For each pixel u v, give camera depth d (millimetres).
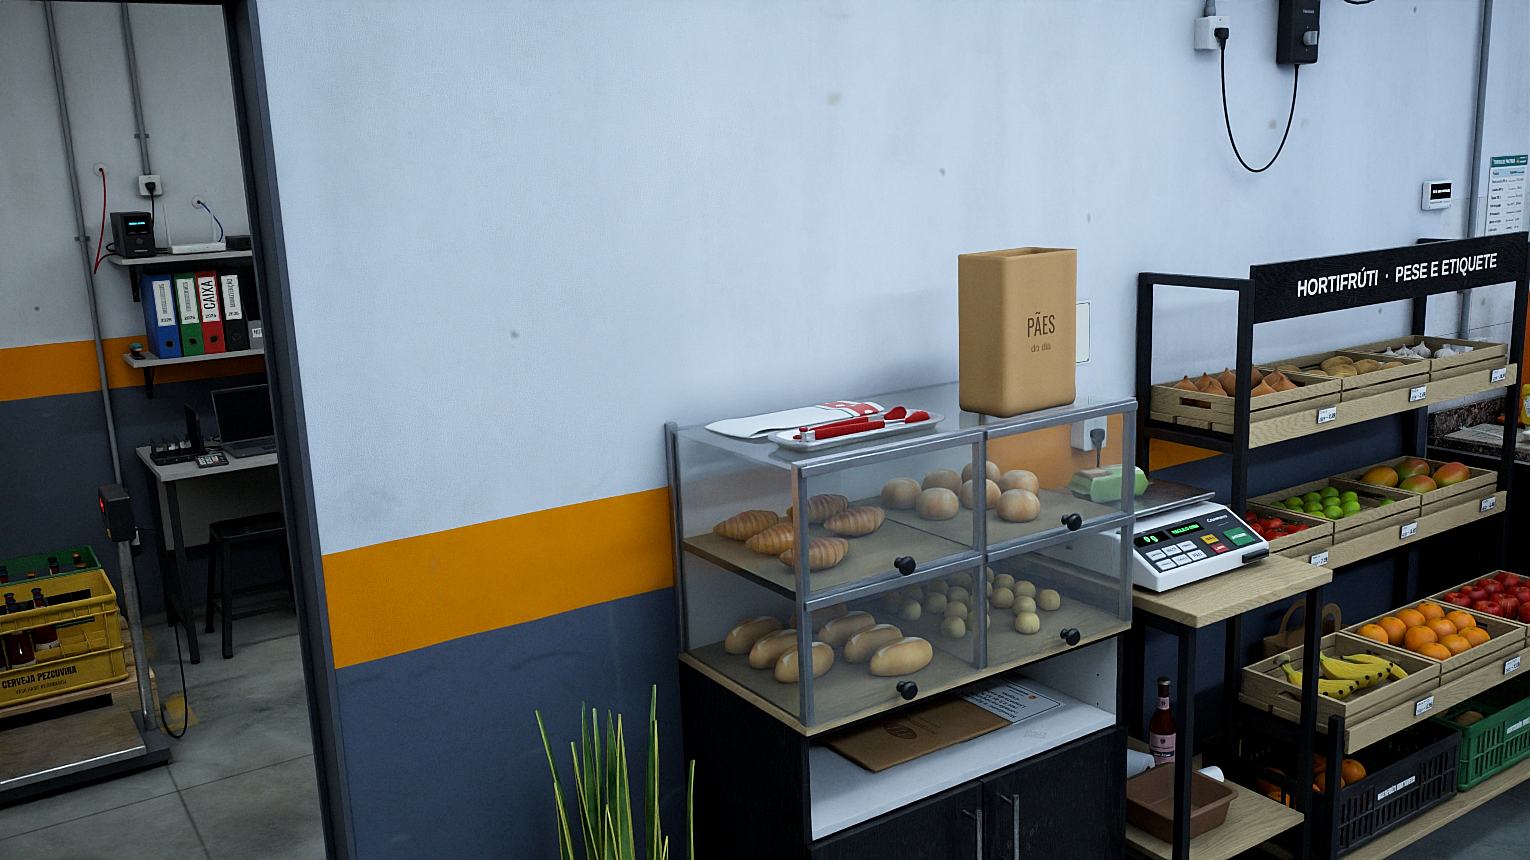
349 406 2118
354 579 2168
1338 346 3605
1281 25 3235
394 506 2186
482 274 2208
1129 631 3250
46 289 4956
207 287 4996
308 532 2117
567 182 2267
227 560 4949
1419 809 3152
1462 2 3675
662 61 2331
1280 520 3283
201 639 5178
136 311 5140
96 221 5014
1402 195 3661
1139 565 2664
